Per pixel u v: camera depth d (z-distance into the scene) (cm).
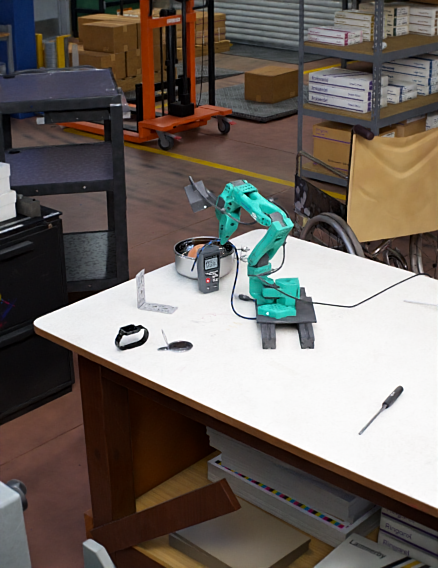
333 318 227.0
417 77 649.0
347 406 189.7
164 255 517.3
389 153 387.5
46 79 442.7
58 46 801.5
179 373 202.9
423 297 237.6
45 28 1226.0
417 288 242.7
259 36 1145.8
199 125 765.4
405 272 252.4
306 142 730.0
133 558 241.8
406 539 228.5
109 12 1197.5
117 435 235.0
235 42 1168.0
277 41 1127.8
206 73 964.9
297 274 251.7
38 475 328.5
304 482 237.5
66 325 224.6
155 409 253.4
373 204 396.1
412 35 637.7
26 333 349.1
